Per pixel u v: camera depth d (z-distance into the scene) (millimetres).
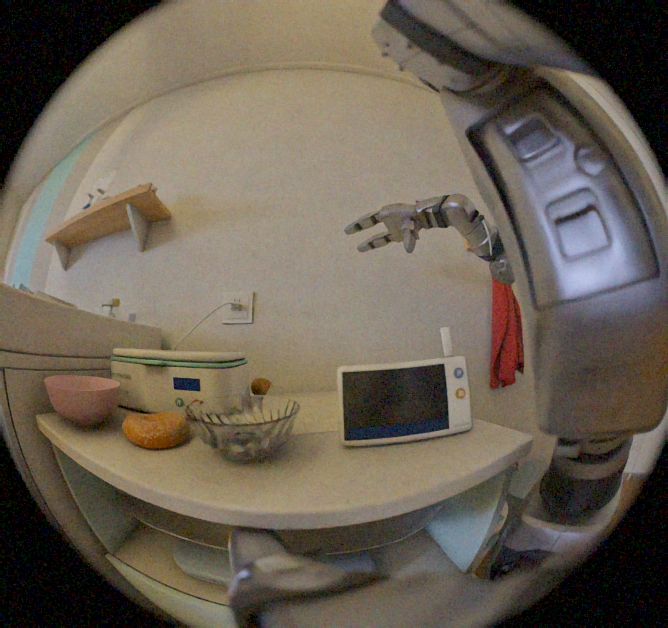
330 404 393
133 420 147
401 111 824
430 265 654
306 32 547
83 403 110
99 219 413
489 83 59
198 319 531
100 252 499
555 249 64
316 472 154
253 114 692
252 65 741
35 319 89
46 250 412
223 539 178
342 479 142
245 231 591
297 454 189
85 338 210
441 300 639
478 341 636
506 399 618
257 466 158
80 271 468
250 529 93
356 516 104
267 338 551
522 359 529
